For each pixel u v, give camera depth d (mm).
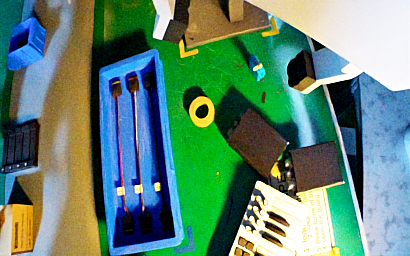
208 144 590
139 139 606
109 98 644
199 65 643
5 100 712
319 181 500
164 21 107
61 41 736
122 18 718
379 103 712
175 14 108
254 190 521
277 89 602
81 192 601
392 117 696
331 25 90
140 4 723
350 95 820
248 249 491
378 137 688
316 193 531
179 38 117
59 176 620
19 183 632
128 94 640
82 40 722
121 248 506
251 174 561
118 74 646
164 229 535
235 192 556
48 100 685
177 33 114
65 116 662
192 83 633
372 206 643
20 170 637
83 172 613
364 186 660
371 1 77
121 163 589
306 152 519
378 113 705
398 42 93
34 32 676
